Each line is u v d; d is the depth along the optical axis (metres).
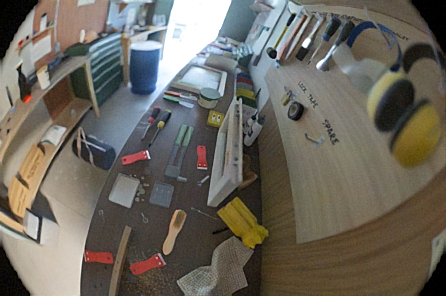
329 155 0.300
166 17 2.051
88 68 0.946
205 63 1.142
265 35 1.138
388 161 0.148
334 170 0.275
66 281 0.371
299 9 0.534
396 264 0.063
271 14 1.093
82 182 1.018
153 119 0.599
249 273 0.379
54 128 0.845
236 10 1.962
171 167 0.496
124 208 0.381
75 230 0.744
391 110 0.101
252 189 0.581
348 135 0.253
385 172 0.151
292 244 0.333
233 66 1.150
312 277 0.219
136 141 0.532
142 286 0.260
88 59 0.852
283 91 0.598
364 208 0.175
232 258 0.397
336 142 0.286
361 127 0.220
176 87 0.820
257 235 0.392
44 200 0.672
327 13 0.301
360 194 0.194
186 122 0.679
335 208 0.242
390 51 0.115
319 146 0.340
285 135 0.515
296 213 0.353
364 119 0.213
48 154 0.761
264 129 0.736
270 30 1.015
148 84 1.891
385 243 0.108
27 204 0.394
